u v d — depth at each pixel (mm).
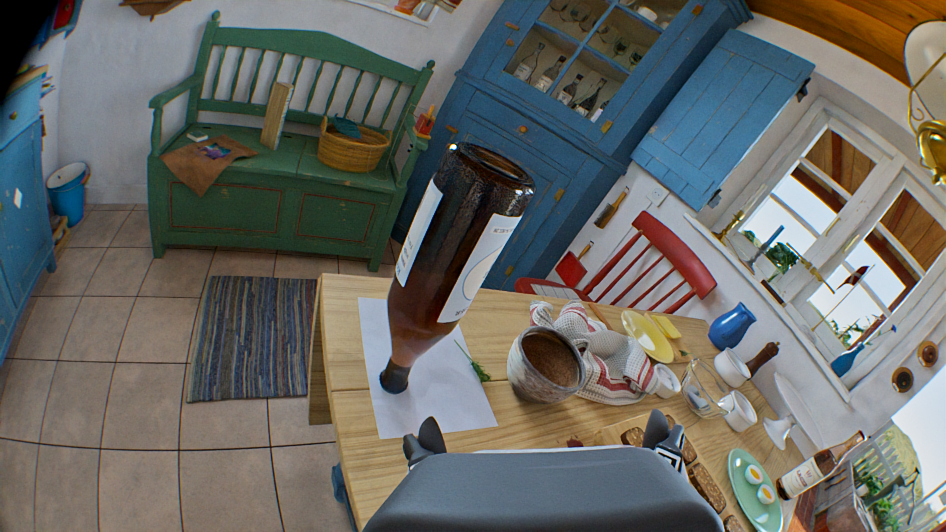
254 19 584
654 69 1063
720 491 435
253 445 699
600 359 490
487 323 455
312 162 997
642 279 1364
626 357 546
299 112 1012
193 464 539
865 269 786
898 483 1738
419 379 332
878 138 708
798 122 947
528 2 978
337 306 329
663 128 1180
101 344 434
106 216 562
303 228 1111
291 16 677
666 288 1283
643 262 1359
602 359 540
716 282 1051
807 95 838
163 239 712
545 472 51
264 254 1124
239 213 892
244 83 775
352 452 241
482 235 188
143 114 500
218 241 896
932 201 601
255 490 628
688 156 1117
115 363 462
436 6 1011
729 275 1093
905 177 672
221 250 982
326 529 690
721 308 1118
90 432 306
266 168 823
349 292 352
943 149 201
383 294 382
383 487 237
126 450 391
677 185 1163
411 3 896
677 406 589
